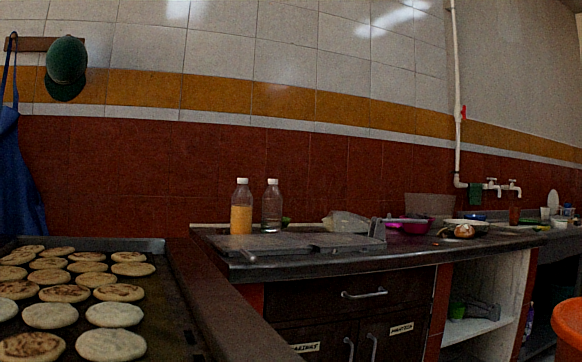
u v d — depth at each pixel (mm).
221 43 1552
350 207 1841
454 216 2140
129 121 1427
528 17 2475
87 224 1380
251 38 1602
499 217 2303
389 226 1727
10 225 1202
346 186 1828
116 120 1406
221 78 1563
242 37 1586
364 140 1853
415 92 1975
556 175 2666
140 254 936
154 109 1463
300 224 1734
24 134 1258
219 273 755
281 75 1667
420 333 1285
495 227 1859
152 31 1434
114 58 1383
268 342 445
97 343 420
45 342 392
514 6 2391
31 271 715
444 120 2070
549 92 2600
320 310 1103
